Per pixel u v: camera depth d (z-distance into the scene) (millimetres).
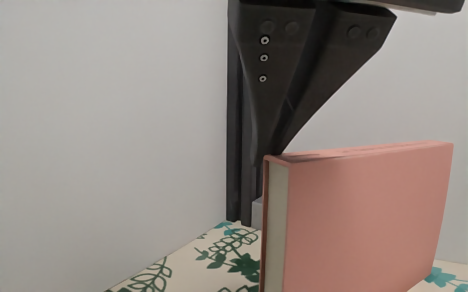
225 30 314
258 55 81
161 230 252
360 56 87
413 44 237
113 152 202
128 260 221
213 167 316
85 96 179
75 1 165
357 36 80
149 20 220
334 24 77
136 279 221
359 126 276
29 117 149
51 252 164
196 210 296
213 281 222
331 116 293
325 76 93
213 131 311
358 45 83
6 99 137
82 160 181
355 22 76
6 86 136
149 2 217
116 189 207
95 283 194
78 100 175
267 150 146
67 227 174
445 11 69
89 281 189
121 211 212
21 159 147
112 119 199
